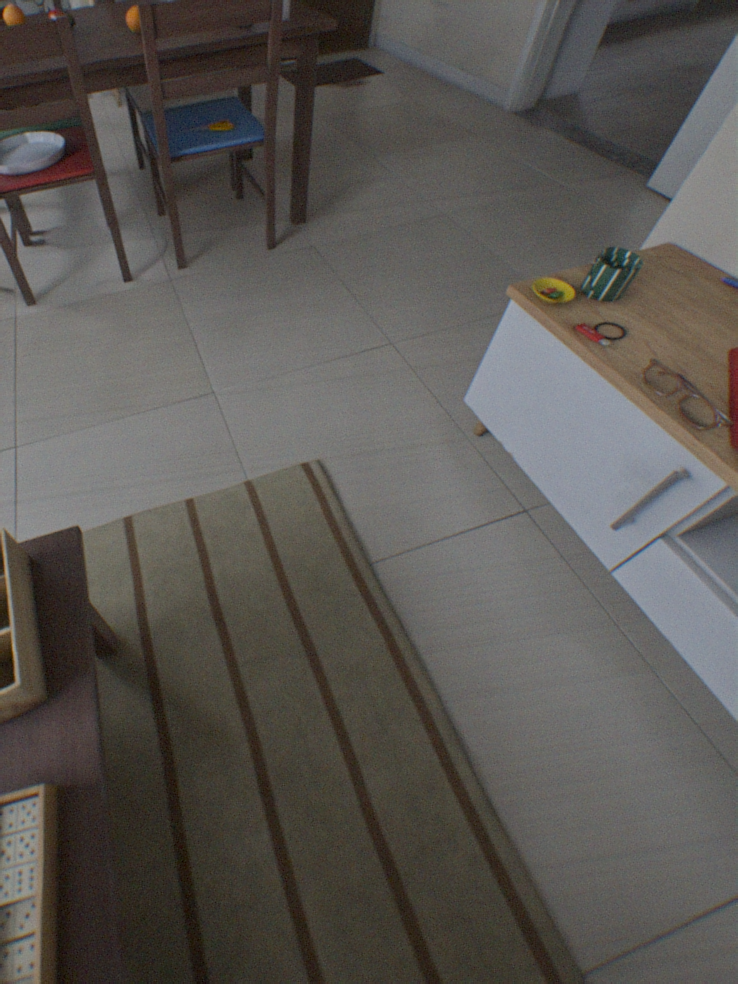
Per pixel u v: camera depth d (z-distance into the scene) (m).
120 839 0.830
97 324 1.768
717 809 0.801
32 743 0.588
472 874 0.768
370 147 2.583
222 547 1.161
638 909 0.735
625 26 3.639
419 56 3.328
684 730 0.872
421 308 1.689
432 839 0.799
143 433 1.417
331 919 0.750
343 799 0.842
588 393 0.894
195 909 0.768
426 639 1.001
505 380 1.093
